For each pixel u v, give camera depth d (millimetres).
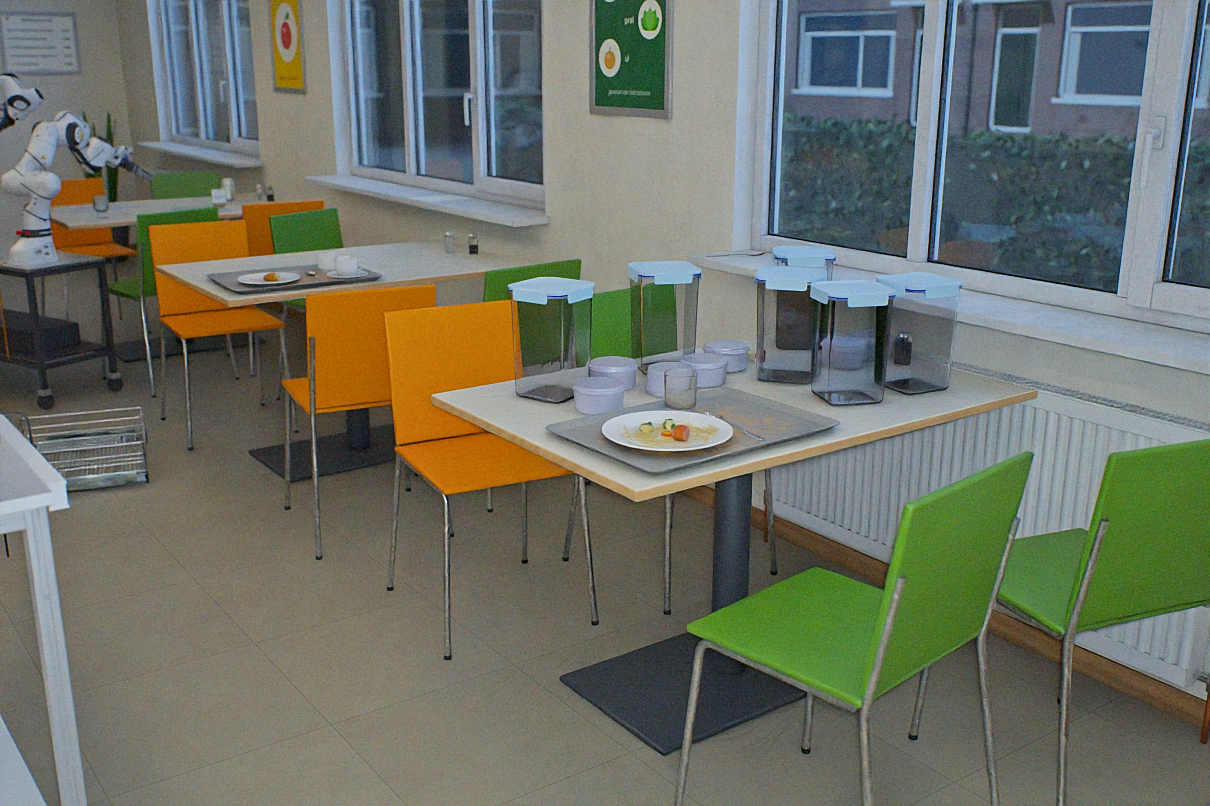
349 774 2627
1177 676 2739
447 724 2824
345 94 6225
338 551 3807
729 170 3834
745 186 3853
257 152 7390
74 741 1964
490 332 3441
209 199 6635
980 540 2117
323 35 6158
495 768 2650
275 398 5473
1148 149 2703
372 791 2567
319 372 3646
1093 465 2828
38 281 8326
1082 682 3020
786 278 2840
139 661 3115
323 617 3360
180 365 6083
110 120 8823
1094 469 2827
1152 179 2756
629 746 2736
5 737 2346
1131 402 2832
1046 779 2614
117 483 4349
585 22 4328
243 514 4112
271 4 6620
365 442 4737
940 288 2758
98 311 7358
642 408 2677
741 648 2212
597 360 2897
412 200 5279
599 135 4370
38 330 5221
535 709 2890
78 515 4100
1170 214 2772
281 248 5298
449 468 3169
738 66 3724
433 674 3052
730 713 2840
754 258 3745
